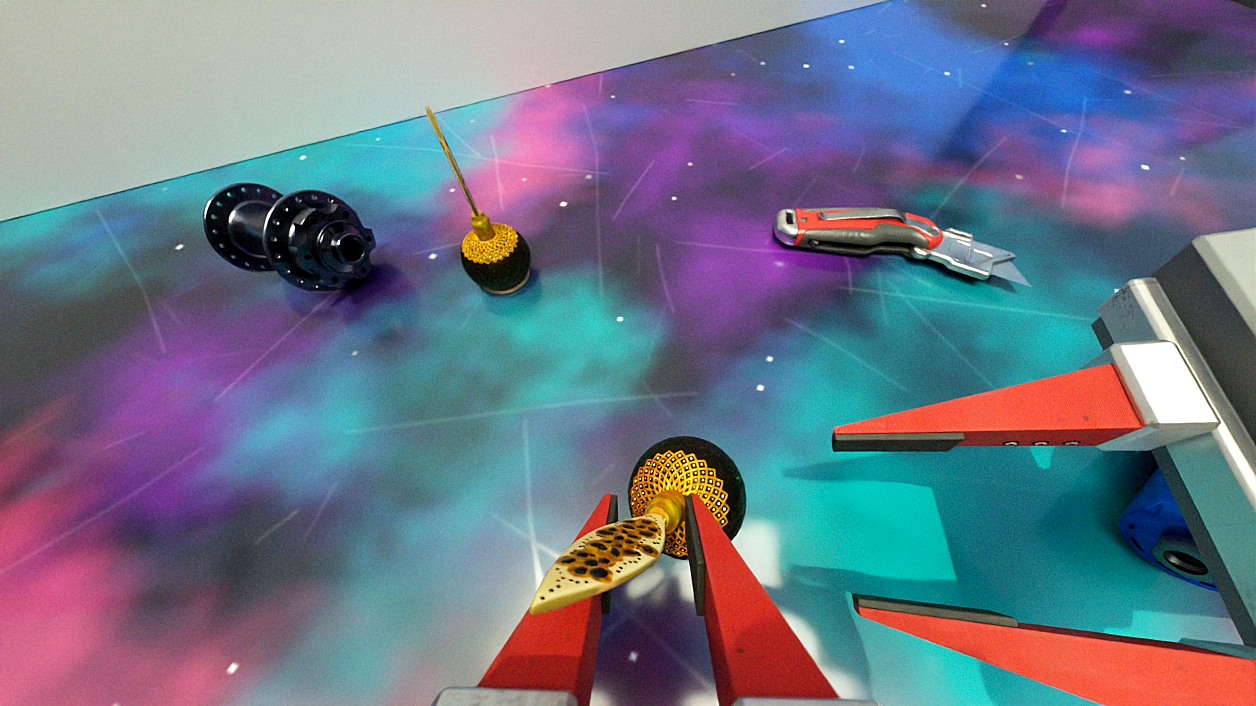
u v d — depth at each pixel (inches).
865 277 10.73
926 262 10.92
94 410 9.51
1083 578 7.18
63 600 7.54
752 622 3.03
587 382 9.45
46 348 10.46
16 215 13.06
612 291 10.78
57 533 8.15
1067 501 7.82
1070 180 12.35
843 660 6.71
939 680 6.54
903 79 15.48
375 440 8.91
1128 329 4.29
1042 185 12.28
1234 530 3.42
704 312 10.34
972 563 7.35
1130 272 10.53
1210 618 6.83
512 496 8.21
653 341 9.95
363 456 8.74
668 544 5.34
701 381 9.37
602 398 9.23
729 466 5.58
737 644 2.85
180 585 7.60
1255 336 3.30
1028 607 6.99
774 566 7.43
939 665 6.64
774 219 11.32
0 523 8.28
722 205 12.30
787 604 7.13
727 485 5.34
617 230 11.92
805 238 10.75
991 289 10.40
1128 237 11.13
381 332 10.36
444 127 14.89
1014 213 11.73
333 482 8.48
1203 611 6.88
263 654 7.02
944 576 7.26
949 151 13.23
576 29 14.93
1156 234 11.15
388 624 7.18
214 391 9.66
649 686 6.63
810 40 17.24
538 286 10.95
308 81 13.18
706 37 17.00
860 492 8.03
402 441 8.88
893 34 17.27
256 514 8.20
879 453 8.40
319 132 14.44
